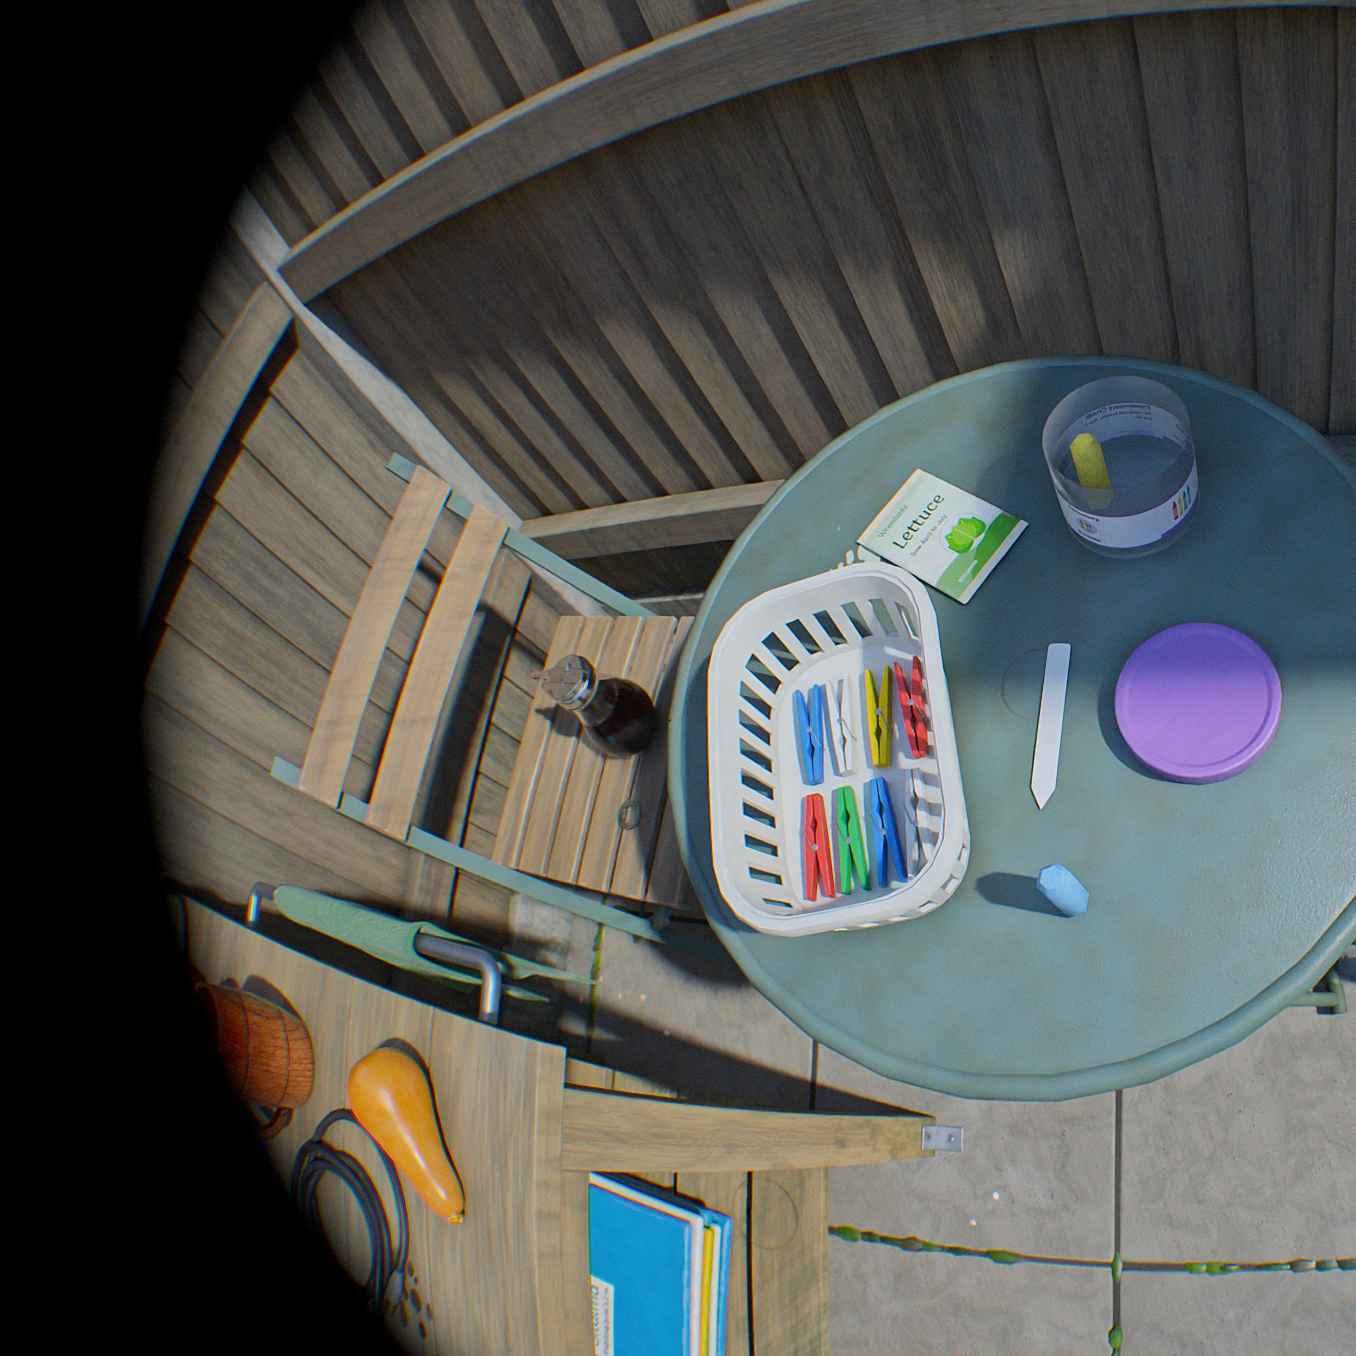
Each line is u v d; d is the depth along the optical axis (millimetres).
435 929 533
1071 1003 543
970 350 980
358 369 825
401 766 733
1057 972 553
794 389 1024
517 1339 329
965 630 671
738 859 533
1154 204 814
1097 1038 532
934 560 695
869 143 734
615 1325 739
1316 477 700
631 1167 514
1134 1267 1039
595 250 796
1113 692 636
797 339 956
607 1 538
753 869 602
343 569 872
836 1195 1107
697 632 702
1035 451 741
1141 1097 1149
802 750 637
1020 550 698
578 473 1136
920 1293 1033
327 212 631
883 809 610
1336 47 651
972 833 600
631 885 869
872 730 626
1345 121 712
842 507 739
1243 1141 1107
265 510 713
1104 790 605
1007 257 861
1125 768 610
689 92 609
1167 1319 996
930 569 692
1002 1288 1033
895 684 653
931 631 575
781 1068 1201
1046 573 686
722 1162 635
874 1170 1123
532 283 815
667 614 1470
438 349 877
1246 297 920
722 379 998
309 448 789
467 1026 429
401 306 796
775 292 890
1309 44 649
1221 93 699
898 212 811
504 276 802
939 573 689
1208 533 686
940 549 699
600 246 794
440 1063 417
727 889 508
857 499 741
